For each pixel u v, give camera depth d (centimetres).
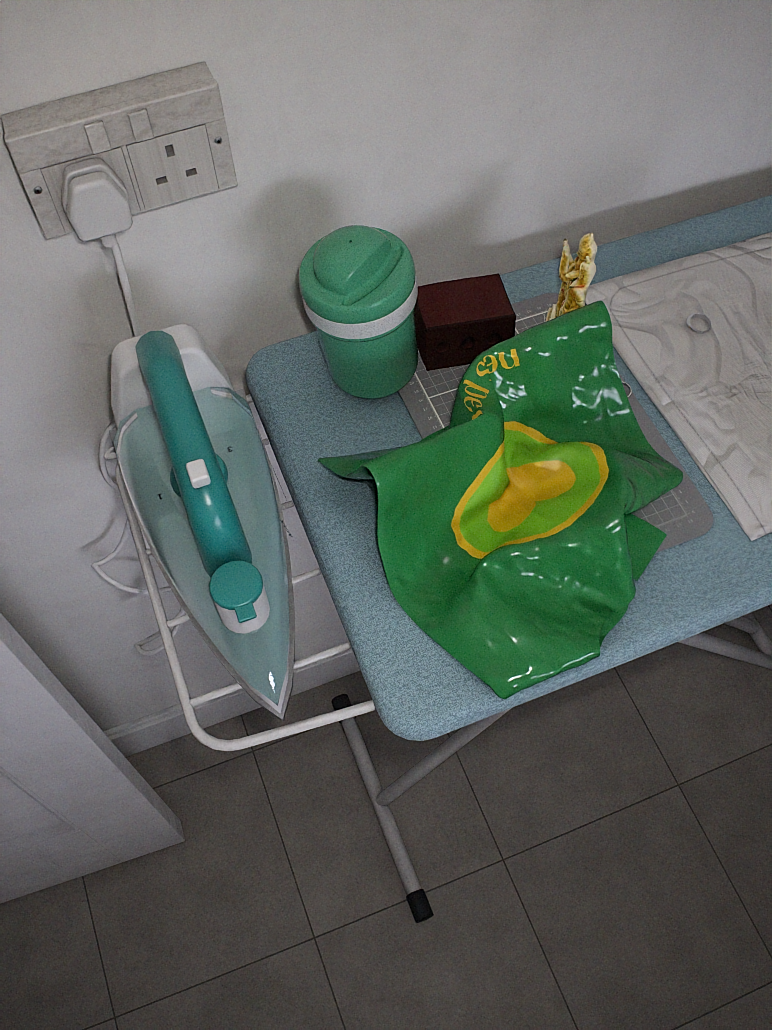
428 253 89.0
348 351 73.2
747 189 98.5
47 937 139.7
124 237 74.9
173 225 75.7
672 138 88.5
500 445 70.2
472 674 66.8
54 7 58.6
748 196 99.5
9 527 98.4
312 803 149.5
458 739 134.9
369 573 71.2
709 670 159.4
